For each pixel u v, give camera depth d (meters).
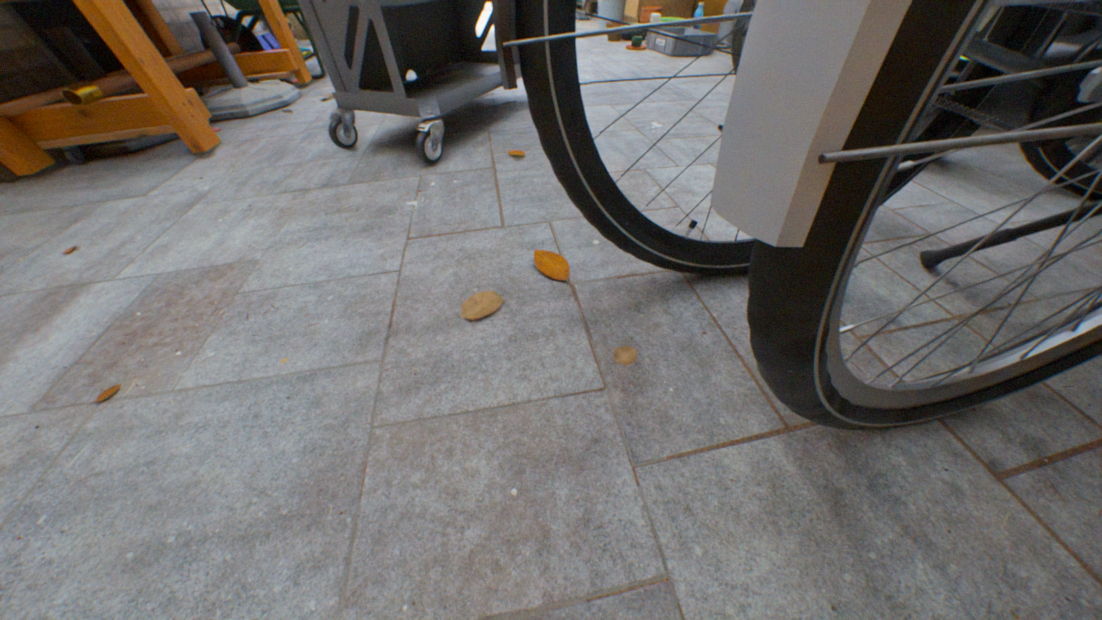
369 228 0.685
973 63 0.404
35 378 0.435
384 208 0.742
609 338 0.470
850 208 0.134
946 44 0.097
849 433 0.364
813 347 0.197
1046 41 0.383
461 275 0.573
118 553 0.294
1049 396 0.384
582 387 0.417
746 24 1.501
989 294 0.514
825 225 0.141
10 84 0.996
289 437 0.375
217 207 0.777
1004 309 0.490
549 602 0.271
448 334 0.482
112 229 0.722
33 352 0.469
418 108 0.812
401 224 0.692
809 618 0.257
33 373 0.441
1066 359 0.336
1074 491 0.310
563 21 0.302
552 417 0.390
